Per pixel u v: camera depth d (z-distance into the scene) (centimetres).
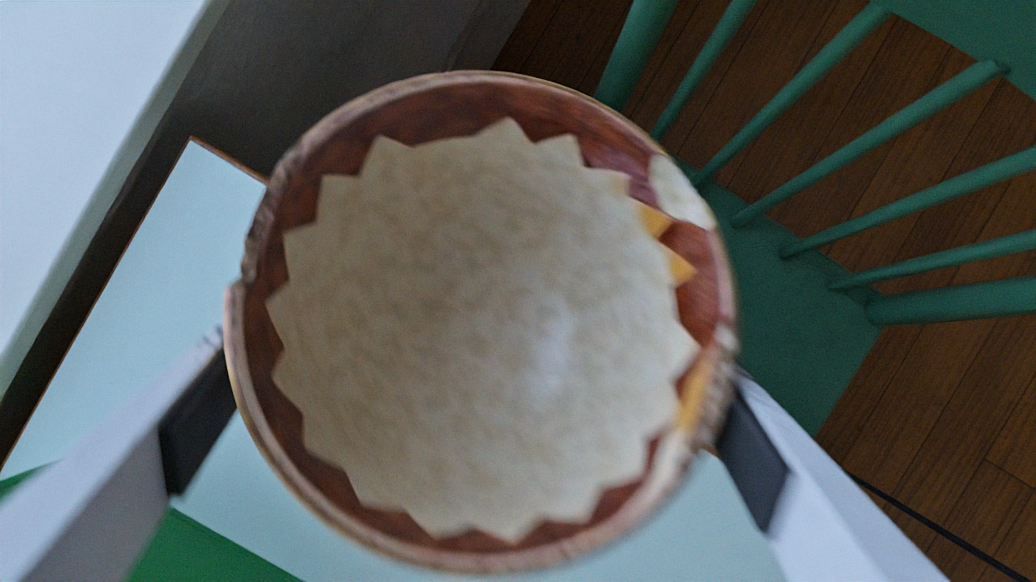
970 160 112.5
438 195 11.9
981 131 112.4
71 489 6.0
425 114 10.1
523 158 11.3
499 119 10.5
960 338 112.5
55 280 40.4
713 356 9.4
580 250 12.4
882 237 113.1
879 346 113.1
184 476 7.6
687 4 114.5
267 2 48.0
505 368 12.8
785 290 69.0
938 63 112.7
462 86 9.8
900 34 113.0
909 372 112.9
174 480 7.5
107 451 6.5
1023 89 34.2
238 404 8.2
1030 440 112.0
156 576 35.2
